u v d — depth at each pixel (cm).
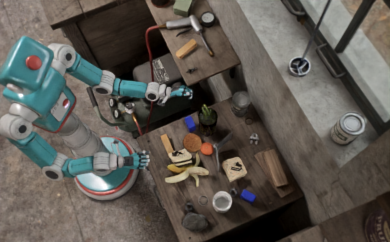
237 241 235.4
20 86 121.6
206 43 165.6
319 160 128.6
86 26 218.4
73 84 279.6
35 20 300.8
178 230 154.2
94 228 242.9
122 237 240.0
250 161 162.5
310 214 160.6
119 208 246.3
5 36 297.0
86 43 222.0
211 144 163.3
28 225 246.0
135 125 239.5
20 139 138.0
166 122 265.3
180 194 159.2
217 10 167.0
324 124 122.5
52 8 195.7
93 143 200.2
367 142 119.8
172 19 173.0
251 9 139.2
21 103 137.0
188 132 168.6
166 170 163.1
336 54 124.4
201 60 164.9
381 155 93.5
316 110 124.3
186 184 160.5
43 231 244.2
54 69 140.9
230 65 163.3
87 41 229.7
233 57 164.5
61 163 149.5
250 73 158.7
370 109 119.3
